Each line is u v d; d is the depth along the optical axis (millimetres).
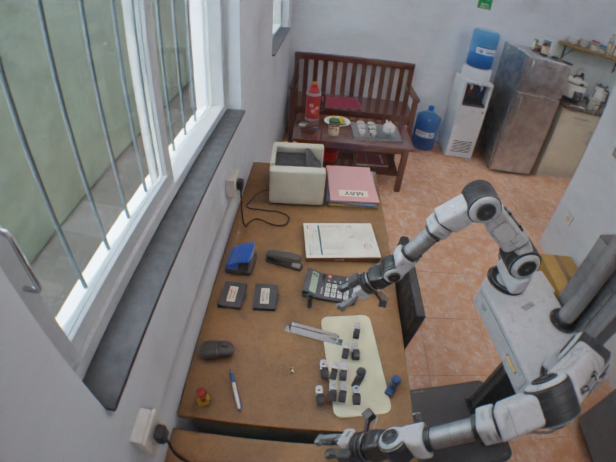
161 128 918
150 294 764
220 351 1081
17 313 358
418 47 3495
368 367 1108
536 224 3028
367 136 3049
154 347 795
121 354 644
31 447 362
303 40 3527
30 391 373
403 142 3023
